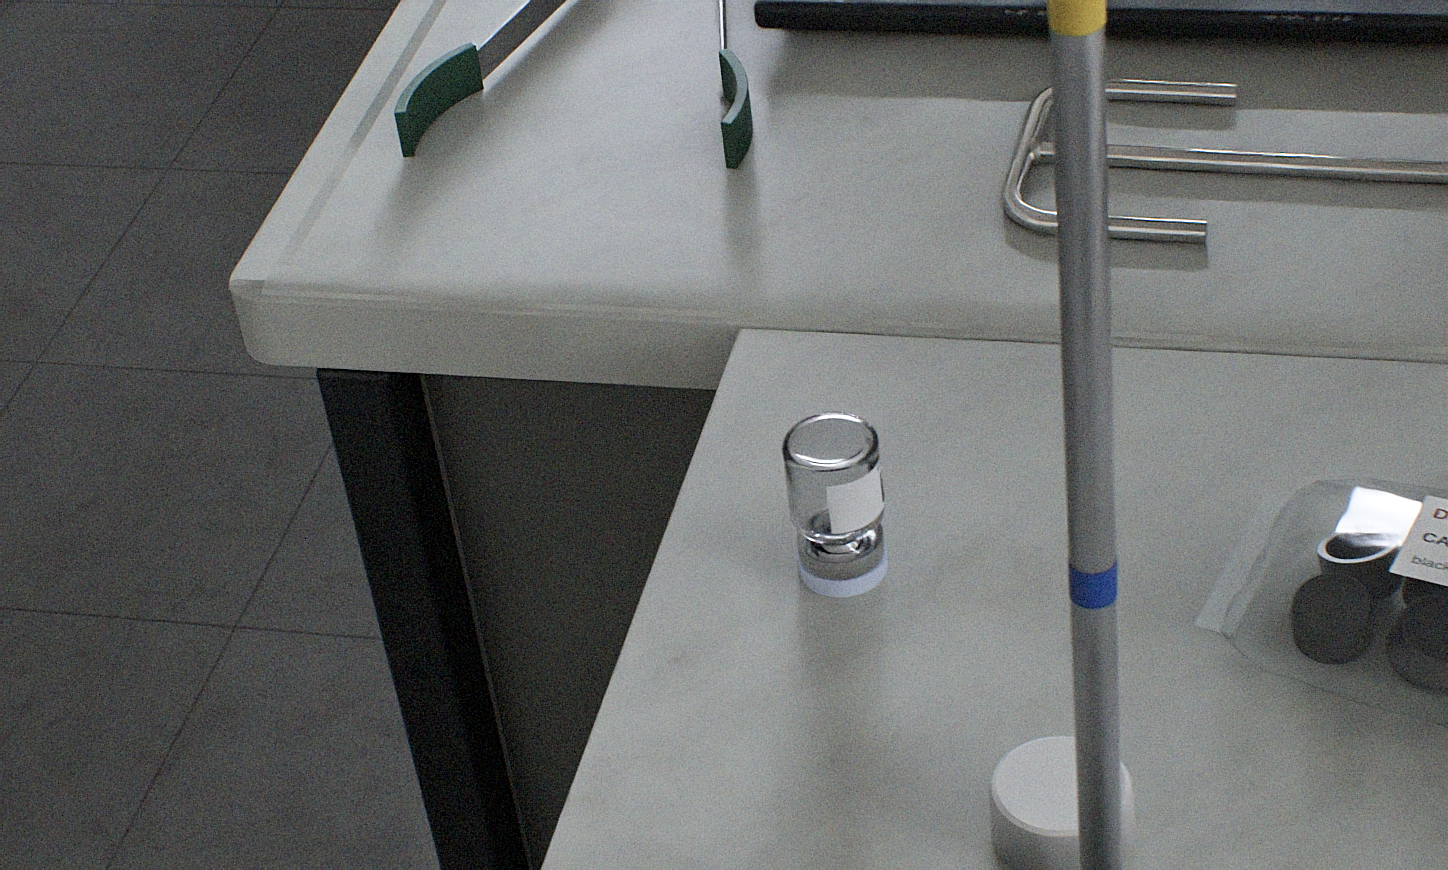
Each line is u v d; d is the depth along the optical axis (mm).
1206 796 736
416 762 1113
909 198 978
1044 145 982
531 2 1089
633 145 1026
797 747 766
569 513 1043
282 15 3014
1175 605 796
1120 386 880
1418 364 872
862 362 904
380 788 2048
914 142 1007
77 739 2126
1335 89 1005
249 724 2118
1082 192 510
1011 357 898
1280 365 879
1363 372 872
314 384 2462
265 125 2831
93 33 3027
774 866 732
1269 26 1019
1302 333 887
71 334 2566
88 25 3043
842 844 736
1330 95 1002
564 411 1010
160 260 2650
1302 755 744
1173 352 891
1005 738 761
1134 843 725
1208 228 944
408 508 1021
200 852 2015
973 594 809
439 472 1040
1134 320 902
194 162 2788
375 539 1036
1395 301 900
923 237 958
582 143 1031
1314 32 1016
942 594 810
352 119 1057
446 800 1124
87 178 2785
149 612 2237
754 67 1061
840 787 752
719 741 772
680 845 742
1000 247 948
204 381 2484
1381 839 717
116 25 3036
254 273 979
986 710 770
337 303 964
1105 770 606
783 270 951
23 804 2075
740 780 759
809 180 994
